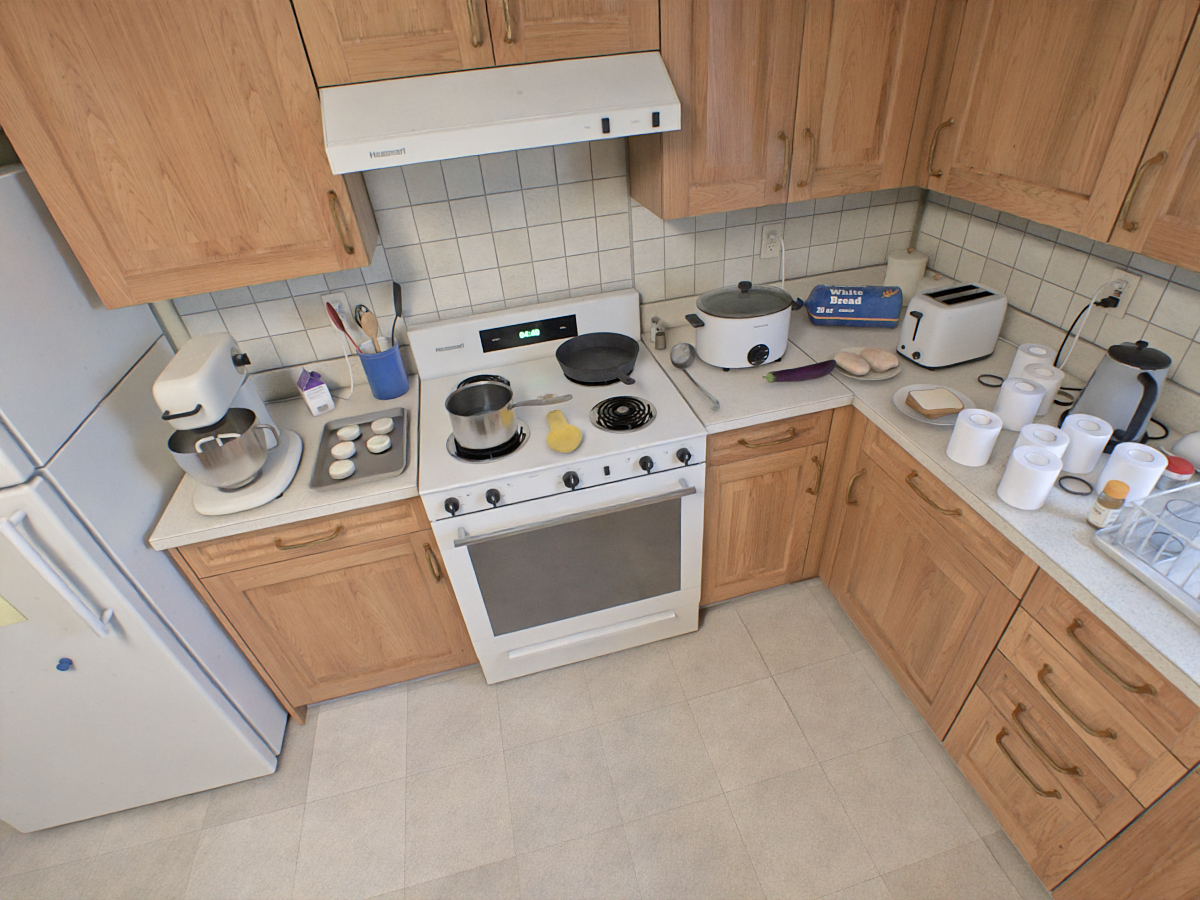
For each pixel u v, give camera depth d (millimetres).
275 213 1313
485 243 1763
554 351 1953
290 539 1497
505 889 1504
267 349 1783
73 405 1234
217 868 1587
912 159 1606
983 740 1447
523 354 1932
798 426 1699
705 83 1376
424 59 1217
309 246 1369
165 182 1227
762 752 1740
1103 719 1095
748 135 1467
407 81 1226
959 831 1521
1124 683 998
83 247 1254
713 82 1377
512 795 1697
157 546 1368
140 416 1466
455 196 1668
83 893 1550
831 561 2021
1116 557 1076
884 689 1867
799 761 1709
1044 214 1290
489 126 1198
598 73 1273
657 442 1513
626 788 1688
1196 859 962
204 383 1269
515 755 1793
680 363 1829
